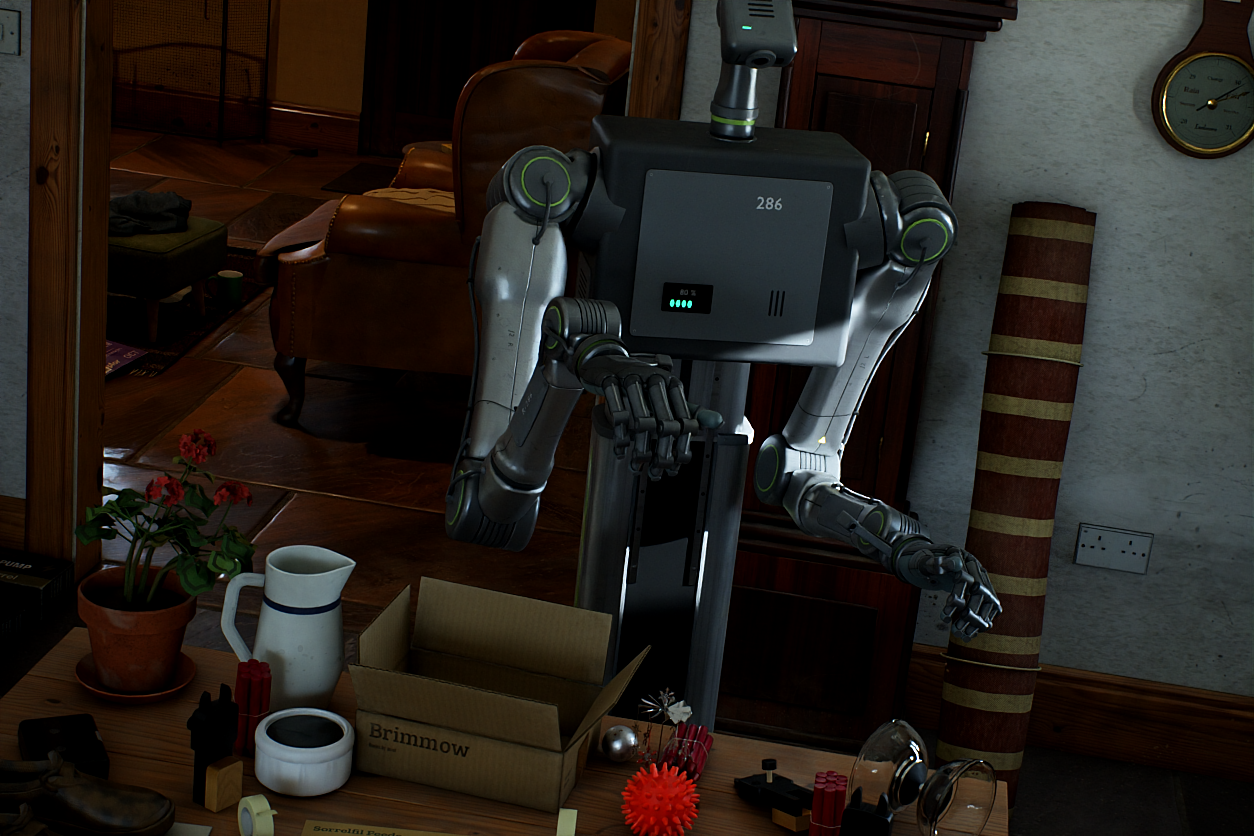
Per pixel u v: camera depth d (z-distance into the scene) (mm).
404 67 8625
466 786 2347
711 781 2445
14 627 4203
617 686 2363
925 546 2604
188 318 6328
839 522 2666
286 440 5467
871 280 2854
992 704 3848
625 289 2743
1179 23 3826
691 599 3134
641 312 2756
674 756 2418
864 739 4053
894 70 3710
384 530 4971
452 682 2515
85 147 4195
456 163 5323
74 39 4104
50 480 4398
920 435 4131
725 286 2765
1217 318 3981
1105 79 3874
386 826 2267
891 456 3928
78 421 4372
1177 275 3966
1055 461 3848
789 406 3920
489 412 2599
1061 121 3908
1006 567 3838
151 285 5949
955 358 4074
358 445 5490
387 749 2356
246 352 6114
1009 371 3828
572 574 4851
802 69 3731
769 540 3981
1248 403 4023
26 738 2301
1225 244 3936
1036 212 3813
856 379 2949
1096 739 4256
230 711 2254
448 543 4940
